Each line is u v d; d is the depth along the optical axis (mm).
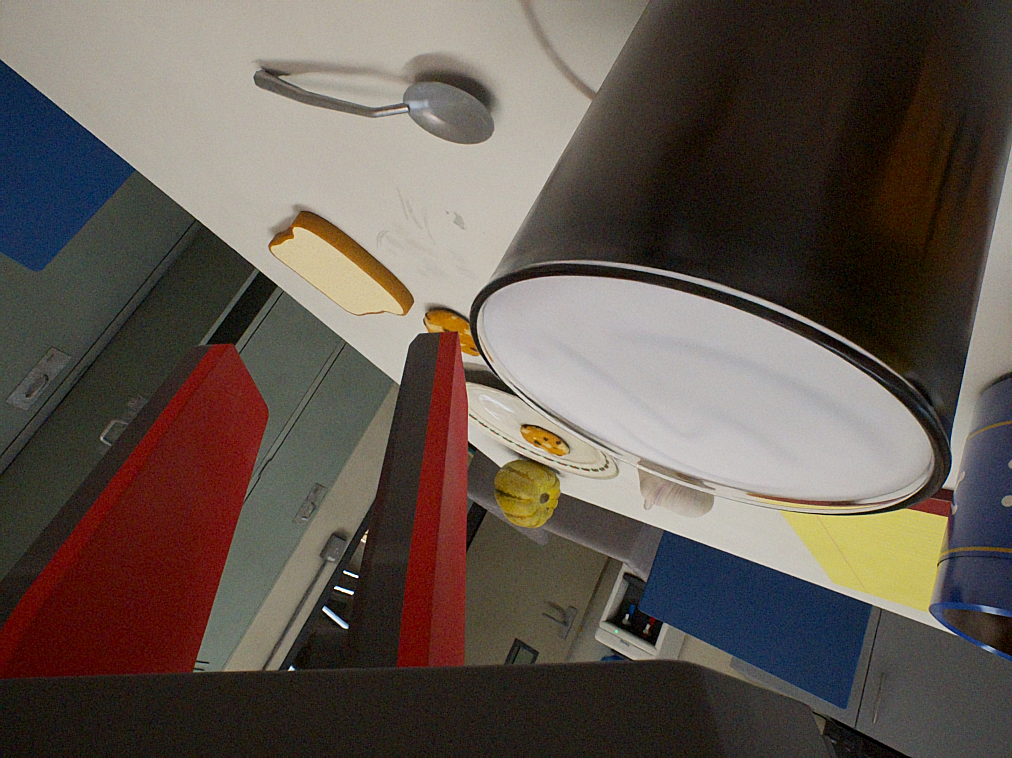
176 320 1349
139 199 1370
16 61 379
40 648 55
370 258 387
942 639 1822
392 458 70
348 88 238
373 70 220
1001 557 170
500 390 484
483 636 2965
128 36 283
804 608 952
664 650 2374
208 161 376
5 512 1199
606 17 156
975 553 178
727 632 998
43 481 1214
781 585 981
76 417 1279
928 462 76
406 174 276
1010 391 197
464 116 213
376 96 234
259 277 1835
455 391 85
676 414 103
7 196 655
